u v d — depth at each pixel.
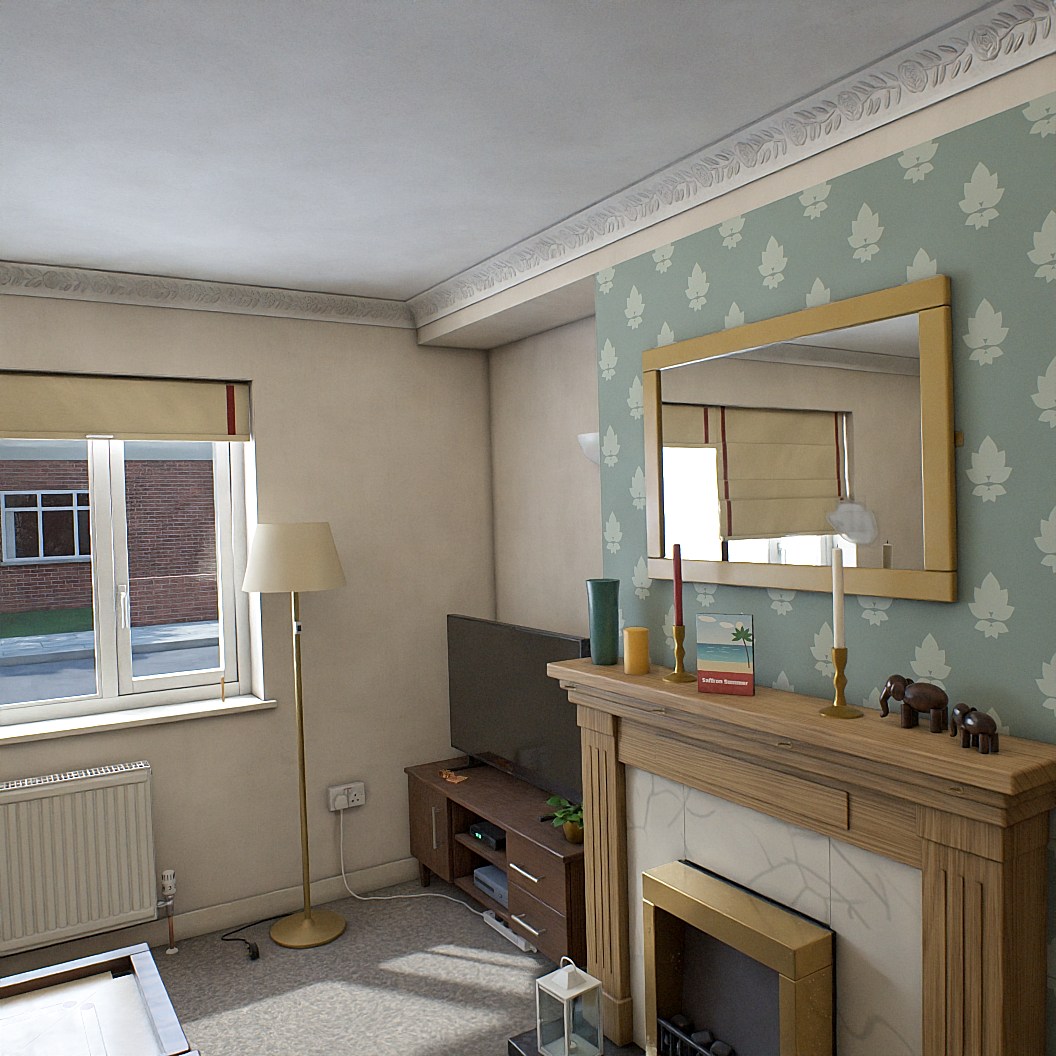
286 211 2.518
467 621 3.600
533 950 3.093
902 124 1.788
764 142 2.050
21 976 2.096
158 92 1.779
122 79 1.718
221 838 3.338
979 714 1.549
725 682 2.083
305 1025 2.679
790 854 1.963
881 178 1.835
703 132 2.061
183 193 2.346
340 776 3.590
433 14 1.532
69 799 2.943
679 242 2.366
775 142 2.032
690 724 2.134
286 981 2.940
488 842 3.252
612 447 2.647
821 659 2.015
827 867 1.876
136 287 3.145
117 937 3.128
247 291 3.332
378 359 3.676
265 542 3.143
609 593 2.503
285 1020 2.708
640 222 2.485
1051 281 1.550
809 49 1.685
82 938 3.071
